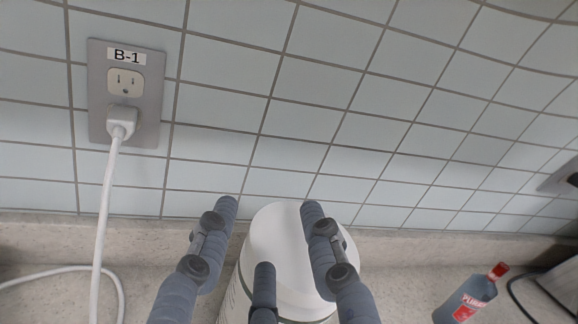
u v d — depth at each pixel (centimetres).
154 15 29.3
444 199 54.6
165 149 38.1
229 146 39.5
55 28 28.3
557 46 40.0
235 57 33.0
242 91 35.4
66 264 44.1
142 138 36.2
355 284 13.7
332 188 47.7
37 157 35.5
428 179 50.6
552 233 69.5
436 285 60.4
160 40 30.7
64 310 39.4
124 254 44.9
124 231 42.2
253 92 35.8
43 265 43.0
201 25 30.6
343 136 42.1
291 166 43.5
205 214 18.2
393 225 56.3
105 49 29.8
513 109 45.1
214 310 45.0
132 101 33.4
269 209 35.9
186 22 30.2
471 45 37.5
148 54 30.9
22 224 38.4
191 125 36.8
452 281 62.4
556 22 38.0
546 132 49.4
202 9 29.8
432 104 41.7
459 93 41.5
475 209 58.3
